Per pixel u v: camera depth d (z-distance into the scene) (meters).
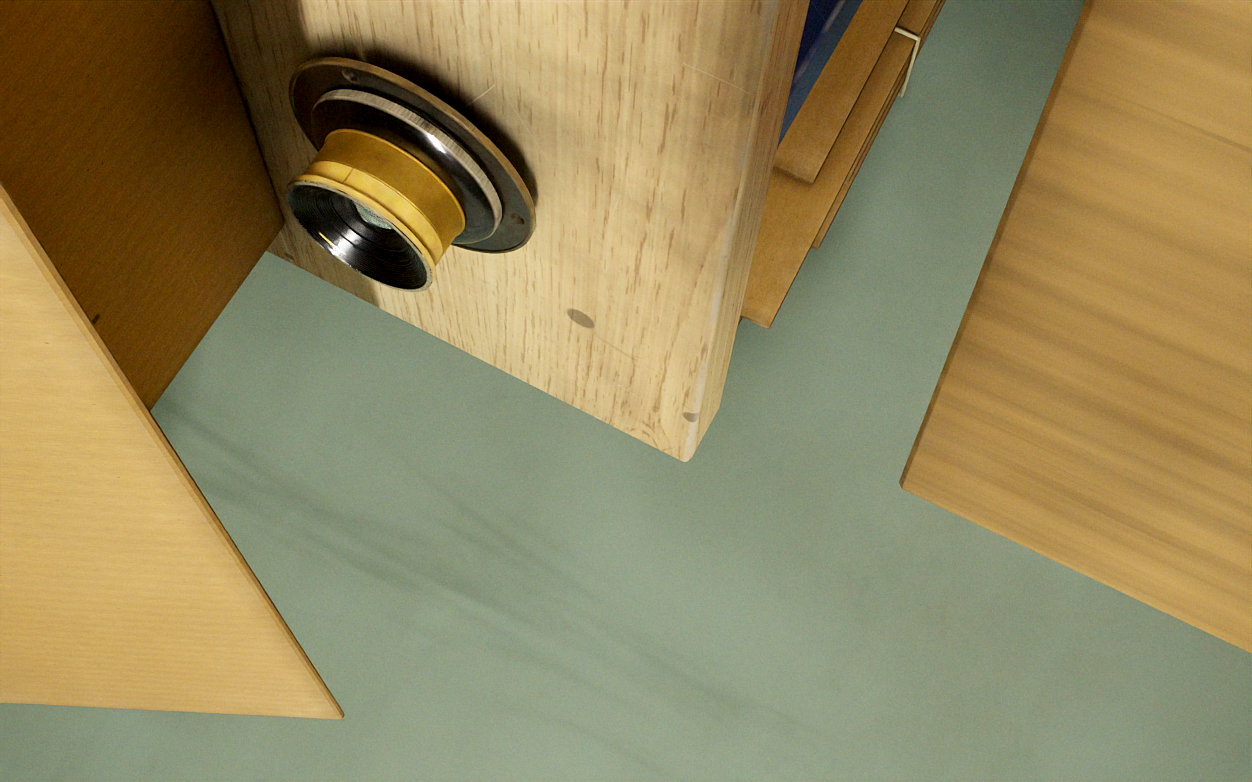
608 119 0.414
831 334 1.037
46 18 0.398
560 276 0.511
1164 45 0.243
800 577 0.967
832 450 1.003
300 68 0.443
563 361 0.572
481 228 0.456
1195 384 0.317
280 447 0.992
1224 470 0.339
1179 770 0.926
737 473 0.994
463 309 0.577
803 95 0.645
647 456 0.997
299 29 0.457
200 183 0.514
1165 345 0.310
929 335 1.039
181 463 0.300
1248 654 0.956
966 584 0.969
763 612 0.957
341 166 0.433
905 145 1.101
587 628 0.950
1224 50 0.237
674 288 0.478
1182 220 0.276
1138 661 0.952
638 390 0.560
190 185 0.508
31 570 0.366
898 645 0.952
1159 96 0.252
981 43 1.139
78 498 0.316
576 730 0.924
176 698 0.494
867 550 0.976
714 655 0.945
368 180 0.430
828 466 0.998
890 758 0.923
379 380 1.013
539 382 0.602
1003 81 1.126
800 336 1.036
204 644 0.426
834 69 0.991
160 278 0.519
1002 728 0.933
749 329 1.037
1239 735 0.936
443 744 0.918
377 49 0.444
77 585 0.376
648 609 0.956
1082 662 0.951
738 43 0.357
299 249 0.609
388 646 0.941
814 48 0.622
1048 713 0.937
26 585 0.379
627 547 0.972
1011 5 1.154
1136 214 0.280
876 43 0.993
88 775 0.904
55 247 0.450
